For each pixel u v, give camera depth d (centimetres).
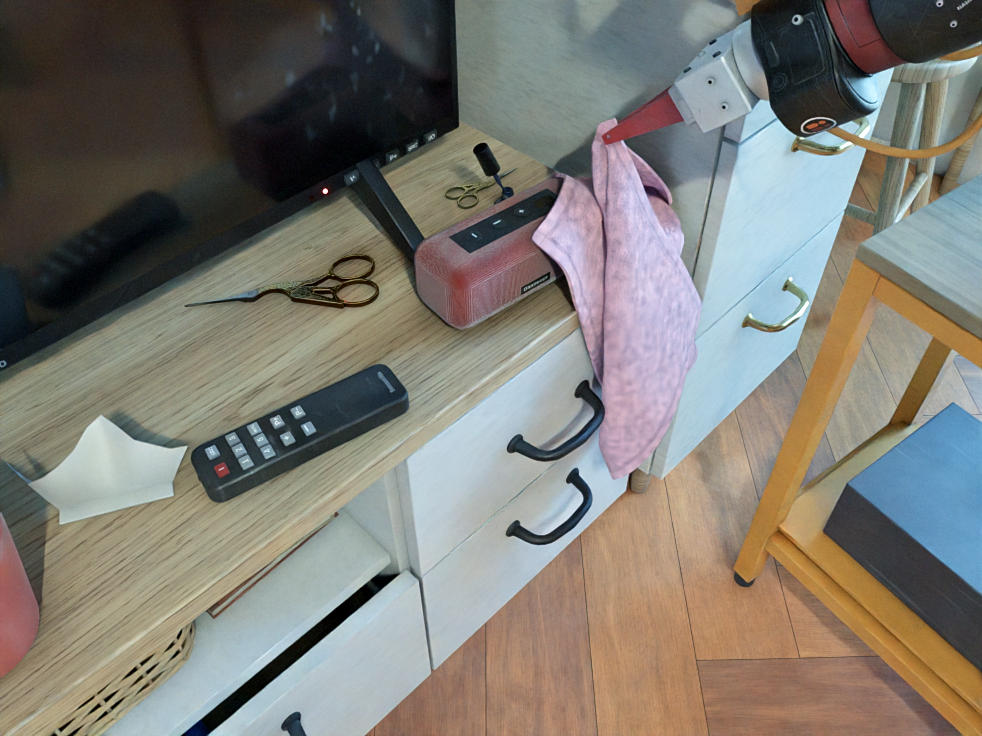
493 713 101.5
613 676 104.6
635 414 81.8
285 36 63.7
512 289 72.0
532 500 89.7
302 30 64.5
